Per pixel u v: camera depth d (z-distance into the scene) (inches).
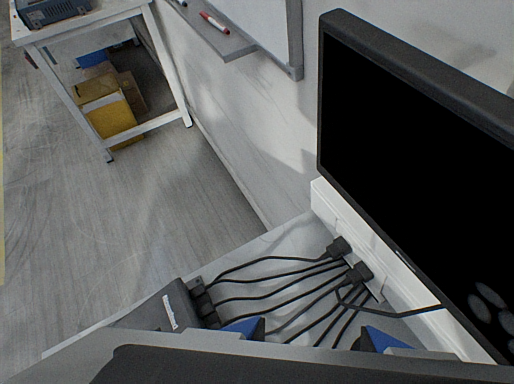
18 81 107.62
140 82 98.18
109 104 71.47
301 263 24.12
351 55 10.31
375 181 12.36
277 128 33.36
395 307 20.73
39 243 65.65
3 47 125.46
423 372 2.95
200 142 78.42
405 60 8.76
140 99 84.84
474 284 10.00
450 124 8.12
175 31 56.98
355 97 11.11
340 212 22.25
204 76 52.59
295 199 38.79
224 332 4.20
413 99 8.83
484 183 8.01
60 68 109.62
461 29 11.78
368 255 20.58
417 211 10.89
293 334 21.17
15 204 73.15
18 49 122.73
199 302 23.06
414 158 9.86
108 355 3.07
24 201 73.39
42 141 86.16
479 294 10.01
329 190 23.50
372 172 12.27
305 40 21.28
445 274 11.08
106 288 57.76
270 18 22.64
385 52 9.14
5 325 55.78
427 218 10.59
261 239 25.78
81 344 3.29
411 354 3.74
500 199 7.81
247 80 34.92
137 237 63.67
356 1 15.72
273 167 40.96
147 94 93.78
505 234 8.14
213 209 65.62
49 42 56.61
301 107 26.24
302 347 3.39
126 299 56.03
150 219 65.99
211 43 27.62
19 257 64.13
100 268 60.40
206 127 74.45
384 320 21.03
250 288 23.42
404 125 9.60
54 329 54.31
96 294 57.28
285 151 34.33
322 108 13.45
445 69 8.32
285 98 28.23
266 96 32.06
